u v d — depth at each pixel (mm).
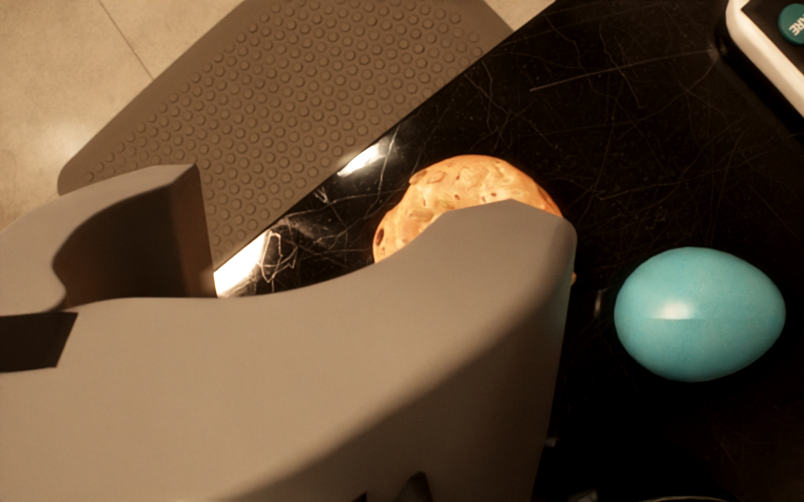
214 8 1357
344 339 90
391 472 85
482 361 92
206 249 181
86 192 141
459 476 99
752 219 317
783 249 314
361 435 77
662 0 334
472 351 90
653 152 328
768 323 266
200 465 70
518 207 145
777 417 306
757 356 273
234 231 1294
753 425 307
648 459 314
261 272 351
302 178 1283
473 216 134
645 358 279
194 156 1320
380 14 1294
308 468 72
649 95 331
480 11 1270
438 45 1272
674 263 276
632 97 332
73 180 1359
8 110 1411
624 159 330
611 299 324
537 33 342
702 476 300
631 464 311
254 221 1288
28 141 1394
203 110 1329
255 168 1299
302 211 351
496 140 340
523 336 101
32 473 68
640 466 304
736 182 320
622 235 326
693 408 313
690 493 249
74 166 1364
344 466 77
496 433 105
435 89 1265
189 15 1364
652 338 271
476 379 92
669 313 266
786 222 315
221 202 1302
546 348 117
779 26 296
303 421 76
